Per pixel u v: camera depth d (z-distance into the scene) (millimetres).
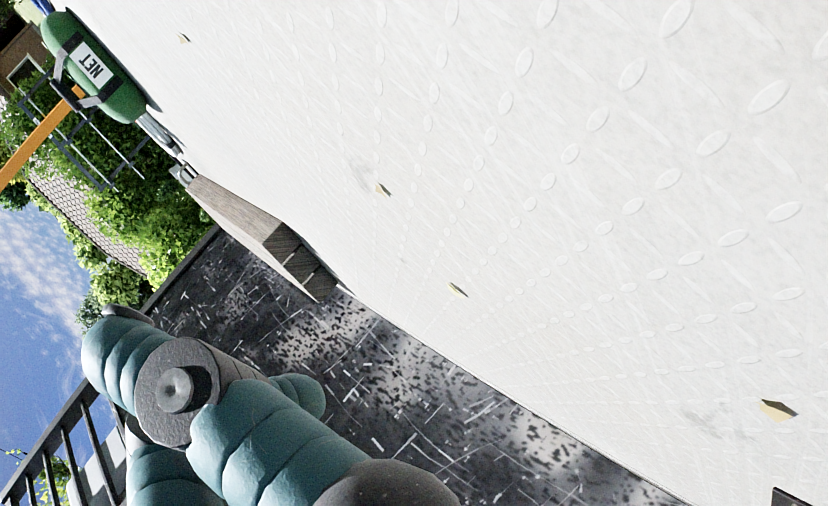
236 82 680
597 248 390
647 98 240
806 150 189
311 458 71
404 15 321
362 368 1416
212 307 1946
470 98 349
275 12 435
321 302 1659
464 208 505
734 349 353
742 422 433
